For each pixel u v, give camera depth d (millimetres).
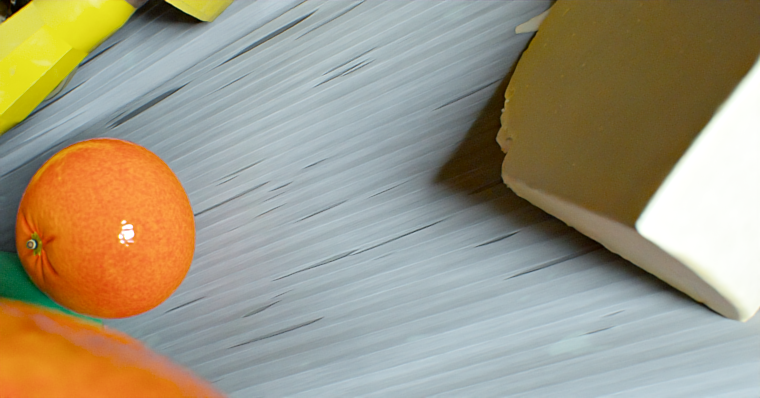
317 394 193
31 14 217
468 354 174
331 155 211
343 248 201
